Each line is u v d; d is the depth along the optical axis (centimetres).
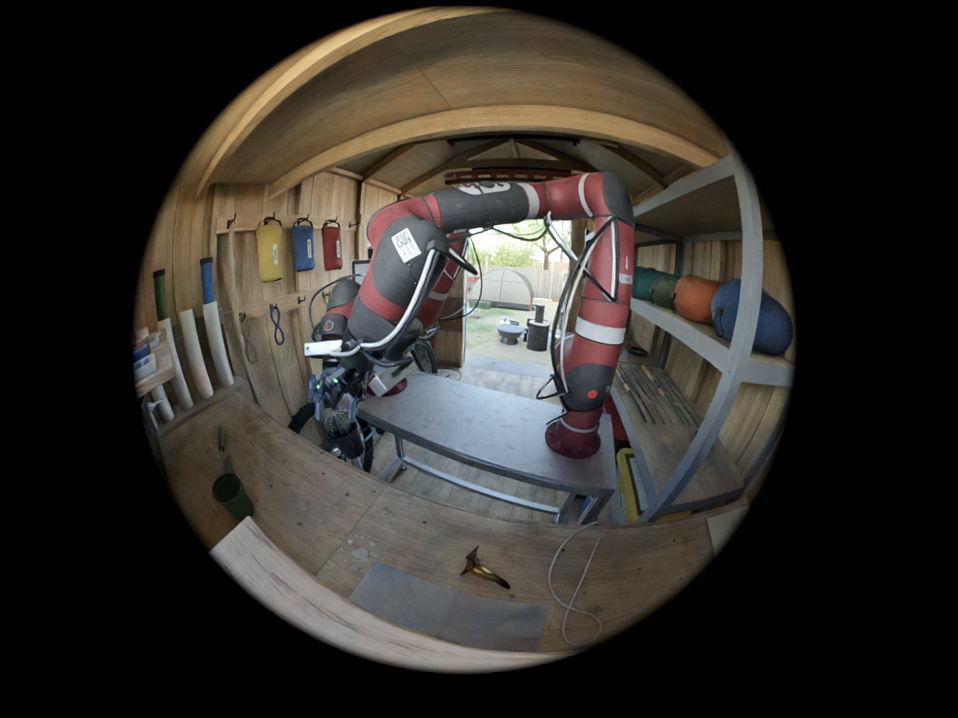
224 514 24.2
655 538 27.8
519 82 35.7
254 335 103.8
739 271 46.1
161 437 28.0
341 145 67.0
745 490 22.0
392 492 48.2
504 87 39.1
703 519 24.9
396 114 53.3
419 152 161.0
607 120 40.6
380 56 23.1
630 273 36.2
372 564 29.2
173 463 24.5
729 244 49.9
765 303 19.3
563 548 33.3
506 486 144.0
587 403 45.1
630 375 104.5
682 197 43.3
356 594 21.5
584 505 100.8
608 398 118.6
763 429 25.6
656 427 64.0
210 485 29.0
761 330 20.2
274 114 30.9
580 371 43.9
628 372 107.9
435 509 44.8
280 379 125.2
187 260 51.9
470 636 16.0
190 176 29.9
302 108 34.8
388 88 37.8
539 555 32.6
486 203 39.4
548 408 93.1
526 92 40.0
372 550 32.4
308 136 53.1
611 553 28.8
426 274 24.8
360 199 164.7
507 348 402.2
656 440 57.8
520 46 20.9
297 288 130.2
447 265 86.7
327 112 42.2
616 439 90.8
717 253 57.3
